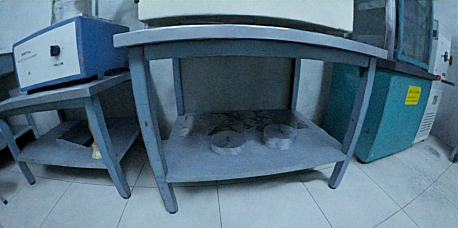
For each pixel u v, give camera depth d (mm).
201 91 996
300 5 348
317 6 351
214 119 906
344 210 521
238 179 748
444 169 534
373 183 621
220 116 946
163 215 547
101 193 601
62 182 606
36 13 576
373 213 469
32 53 343
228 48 367
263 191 672
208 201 626
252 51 376
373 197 544
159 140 456
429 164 625
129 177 726
